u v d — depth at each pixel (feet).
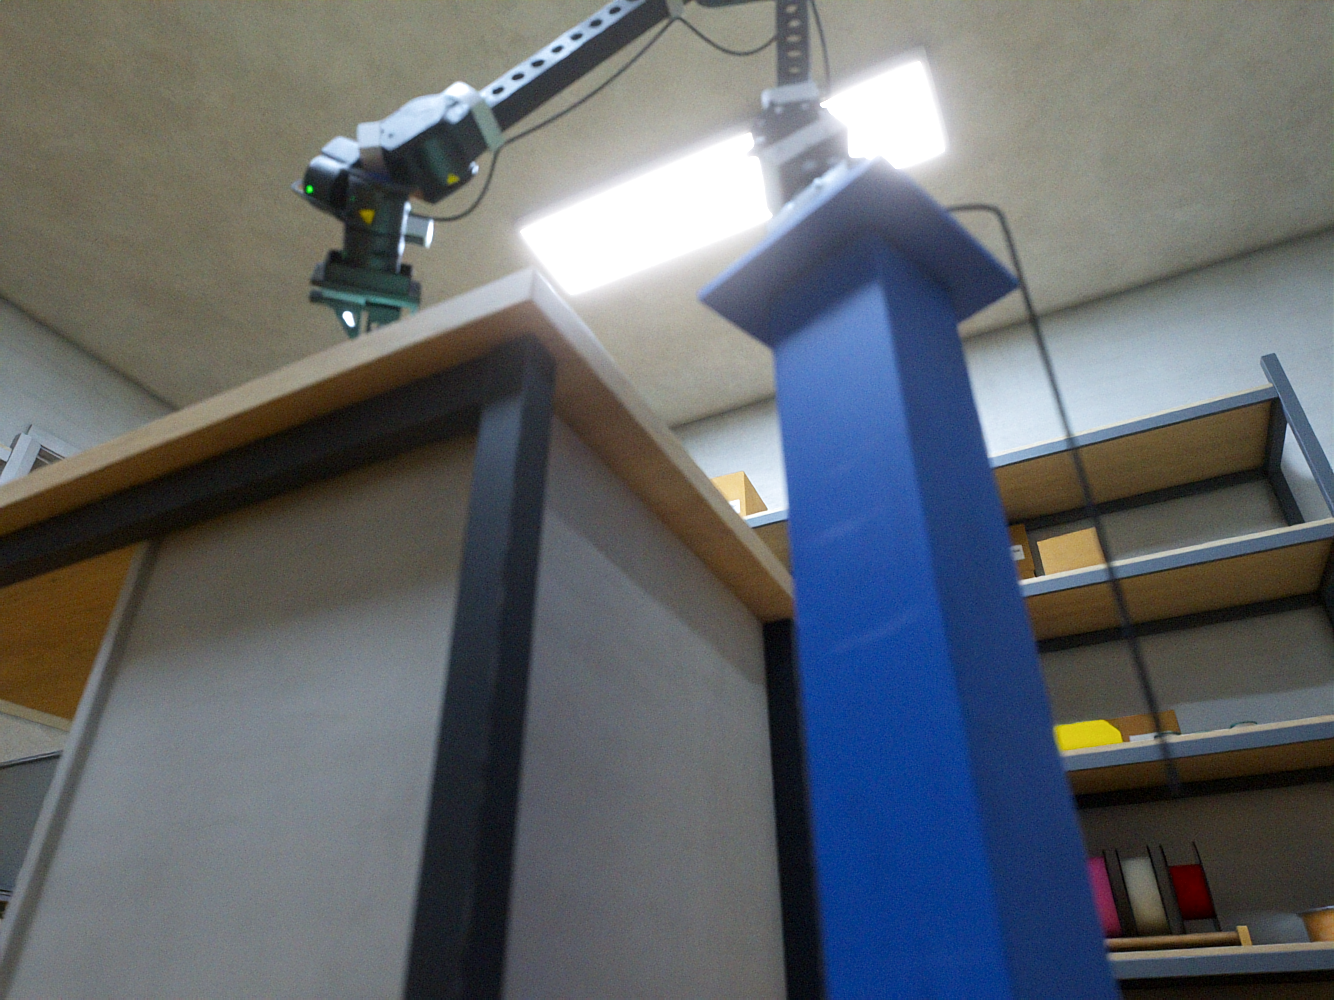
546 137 7.830
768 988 2.938
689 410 11.155
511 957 1.812
